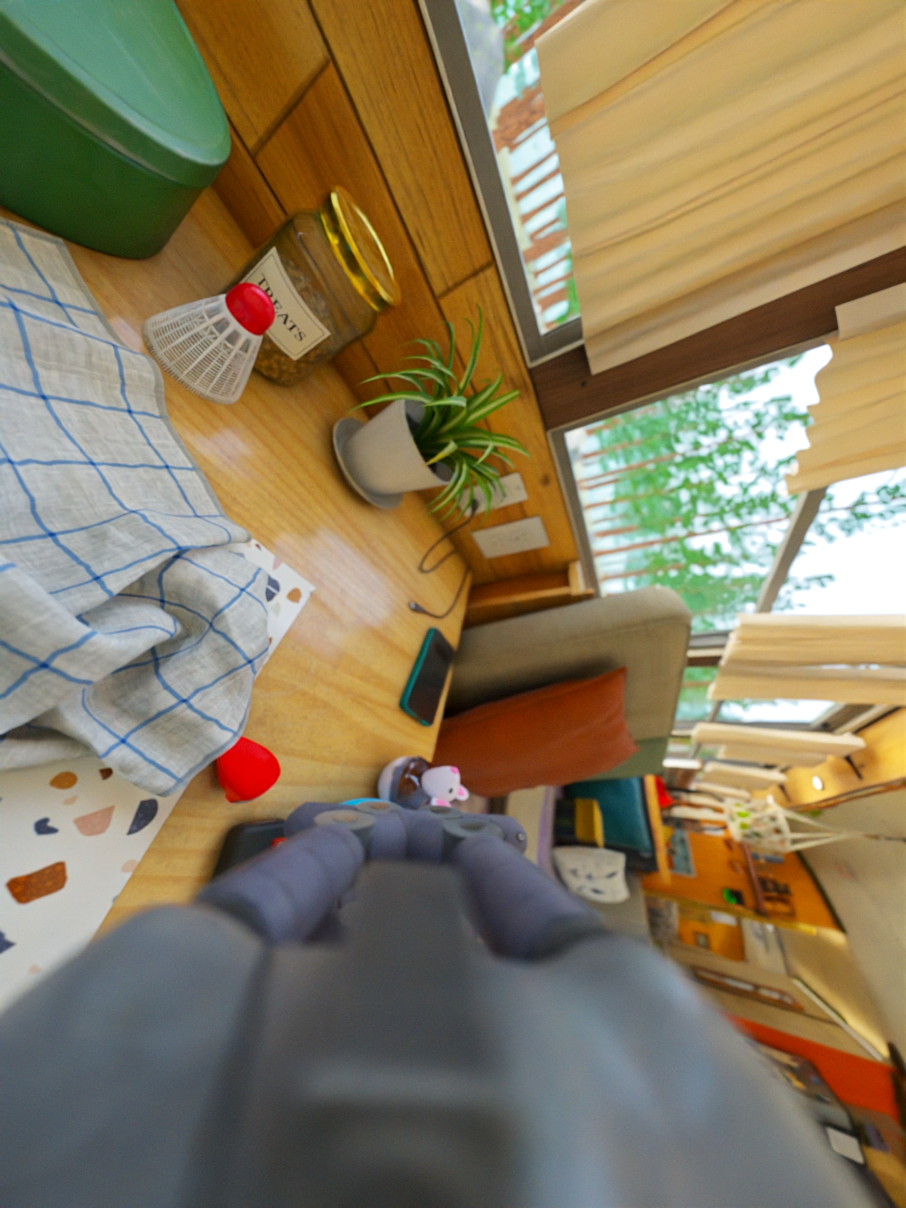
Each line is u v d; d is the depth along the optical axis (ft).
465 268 0.908
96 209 0.513
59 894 0.434
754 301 0.799
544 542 1.776
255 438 0.850
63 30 0.358
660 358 1.007
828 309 0.837
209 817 0.621
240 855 0.612
